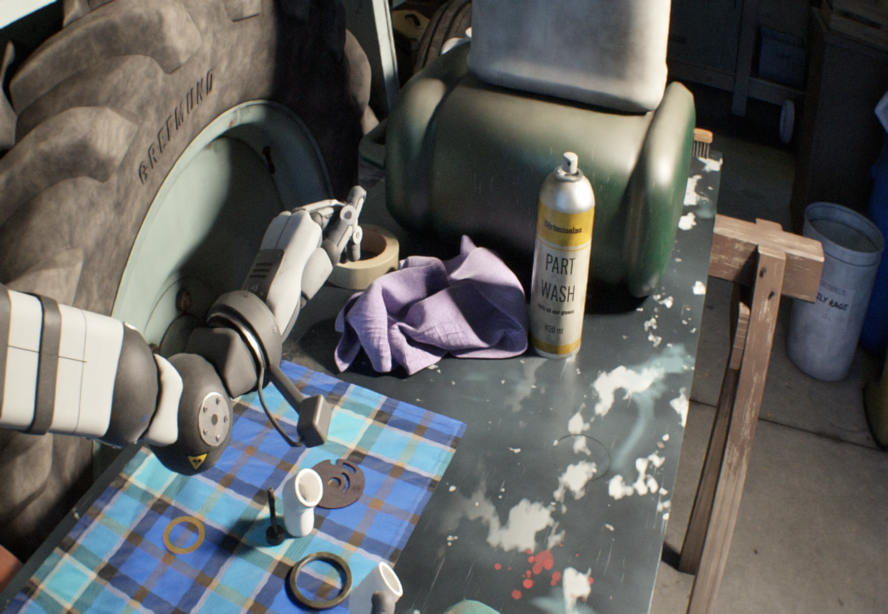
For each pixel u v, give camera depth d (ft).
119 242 2.872
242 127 4.089
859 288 7.468
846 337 7.728
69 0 2.807
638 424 2.754
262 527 2.299
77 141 2.515
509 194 3.276
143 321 3.567
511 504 2.439
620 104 3.224
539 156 3.183
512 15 3.241
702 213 4.106
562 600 2.151
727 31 14.056
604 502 2.455
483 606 1.929
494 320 3.192
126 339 1.569
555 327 2.985
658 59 3.170
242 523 2.304
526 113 3.265
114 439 1.556
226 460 2.510
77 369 1.402
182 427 1.695
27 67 2.618
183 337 4.137
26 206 2.527
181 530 2.255
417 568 2.226
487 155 3.262
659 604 5.724
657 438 2.698
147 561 2.148
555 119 3.228
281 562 2.200
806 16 14.814
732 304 4.529
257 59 3.622
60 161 2.522
